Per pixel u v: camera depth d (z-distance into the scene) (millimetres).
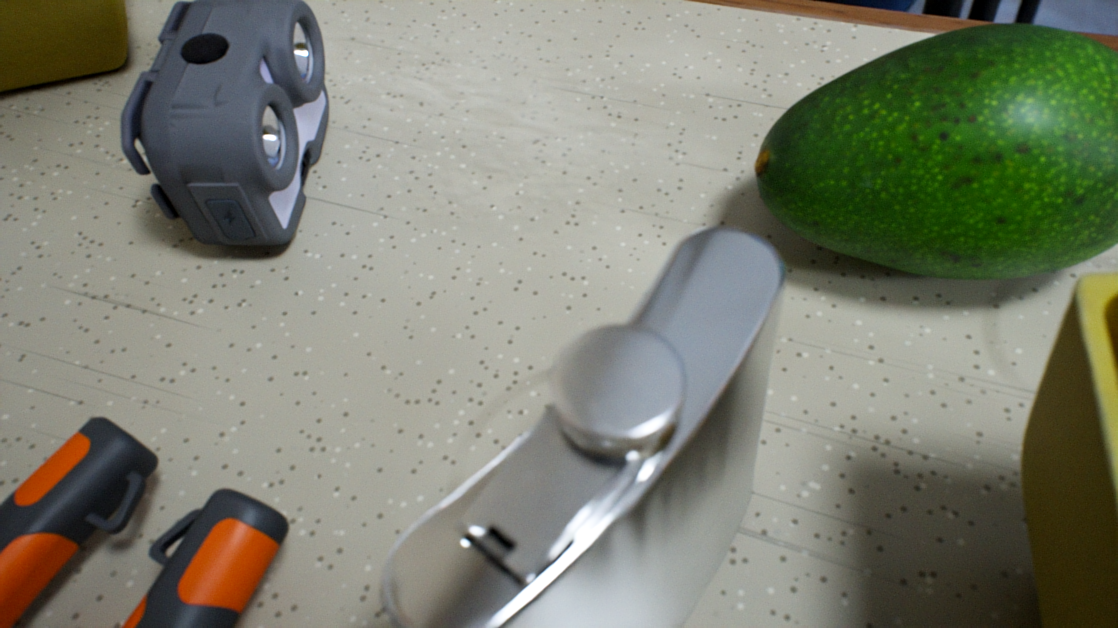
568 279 295
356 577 243
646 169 321
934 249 249
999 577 231
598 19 372
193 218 292
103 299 305
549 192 319
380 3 389
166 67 283
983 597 229
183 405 279
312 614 238
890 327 275
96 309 303
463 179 326
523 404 269
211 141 272
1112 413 156
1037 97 232
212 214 290
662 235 303
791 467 251
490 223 312
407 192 324
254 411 276
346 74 364
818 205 255
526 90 351
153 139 273
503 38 370
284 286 303
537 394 271
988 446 251
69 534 235
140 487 241
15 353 295
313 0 393
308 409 274
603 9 375
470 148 334
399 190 325
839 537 239
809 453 253
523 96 349
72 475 234
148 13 395
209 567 218
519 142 334
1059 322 272
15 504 232
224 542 221
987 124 233
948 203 239
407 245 309
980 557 234
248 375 283
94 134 353
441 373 278
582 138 333
